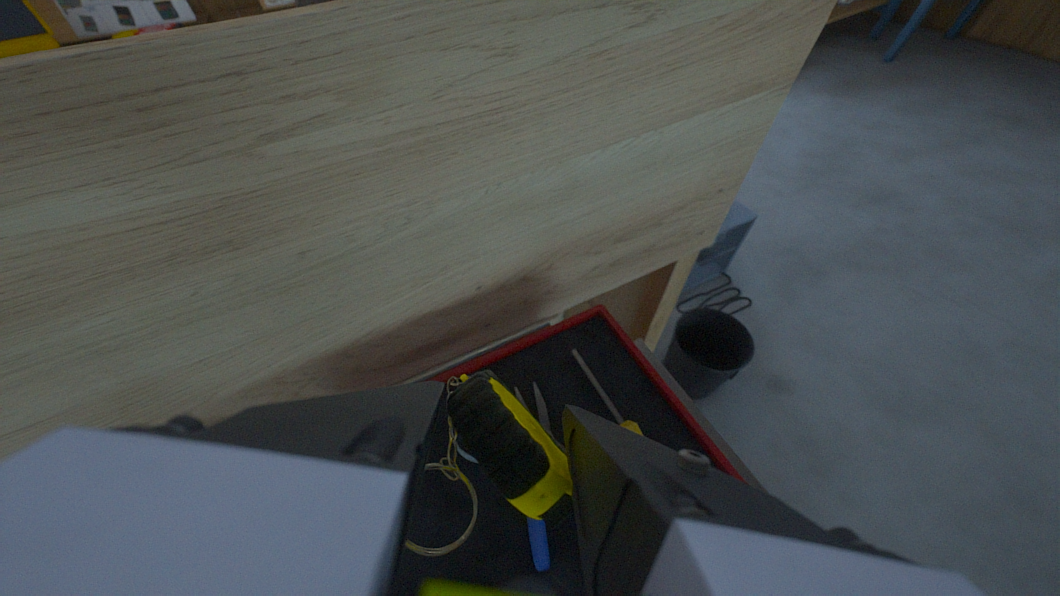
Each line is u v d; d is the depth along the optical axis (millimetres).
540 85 361
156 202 294
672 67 412
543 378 440
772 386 1376
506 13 305
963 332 1458
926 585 53
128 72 240
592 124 420
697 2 371
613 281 692
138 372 395
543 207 479
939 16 2989
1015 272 1607
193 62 248
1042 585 1009
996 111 2309
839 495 1158
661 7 359
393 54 291
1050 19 2549
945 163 2061
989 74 2567
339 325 471
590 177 477
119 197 283
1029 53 2688
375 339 520
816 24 461
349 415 72
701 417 430
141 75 243
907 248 1725
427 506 366
